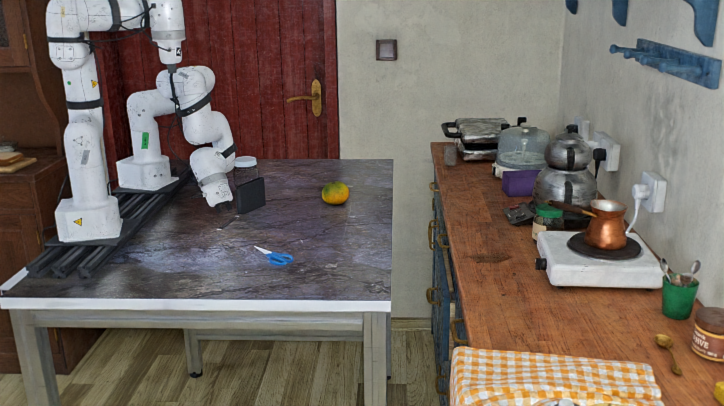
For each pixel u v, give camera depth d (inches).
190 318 57.98
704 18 54.34
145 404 101.81
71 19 60.22
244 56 114.17
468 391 43.77
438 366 100.25
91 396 103.94
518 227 72.97
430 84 108.08
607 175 82.86
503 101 108.44
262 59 114.20
